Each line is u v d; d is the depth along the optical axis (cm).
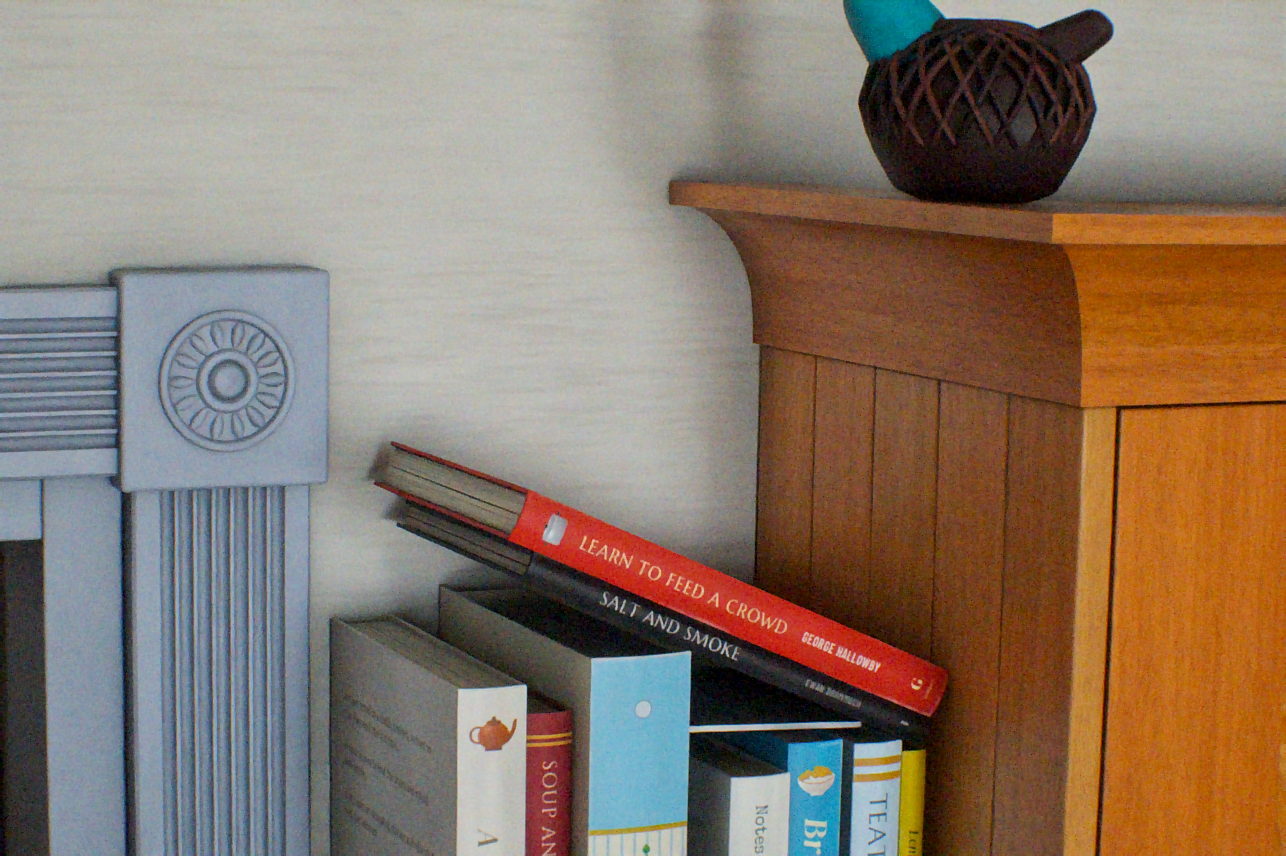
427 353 153.3
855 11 134.1
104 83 143.9
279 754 150.7
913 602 146.4
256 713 149.9
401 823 142.9
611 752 136.5
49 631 145.9
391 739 143.8
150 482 144.6
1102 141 170.1
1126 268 127.9
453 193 152.8
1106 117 170.0
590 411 157.9
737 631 137.6
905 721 143.8
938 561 143.8
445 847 137.0
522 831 136.8
